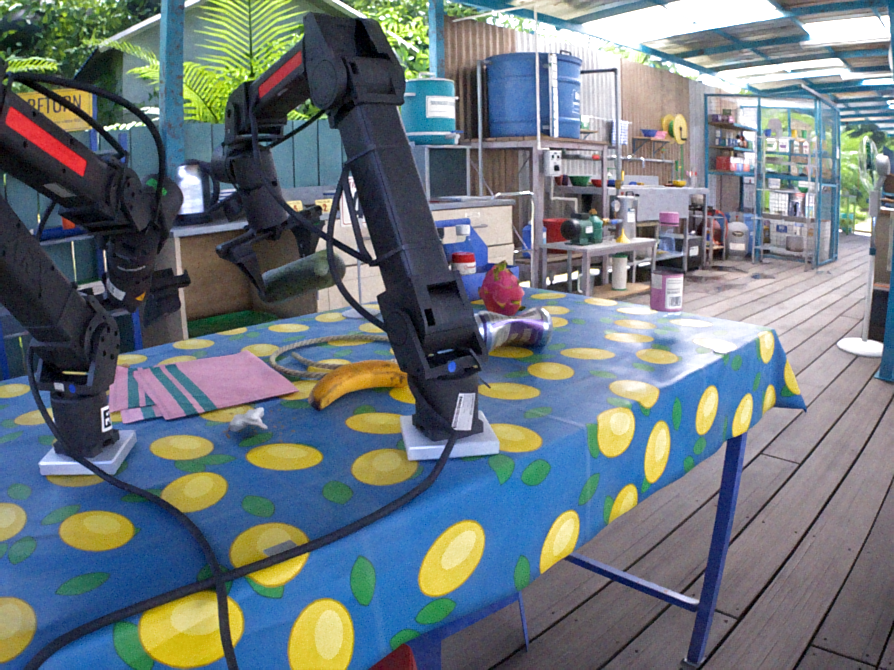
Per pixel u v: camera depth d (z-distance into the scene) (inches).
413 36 513.67
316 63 25.42
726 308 190.87
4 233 17.96
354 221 25.42
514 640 55.93
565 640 55.50
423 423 25.32
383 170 24.82
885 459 85.41
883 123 500.66
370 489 22.46
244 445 26.04
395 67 26.36
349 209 25.44
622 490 30.31
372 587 20.15
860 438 93.76
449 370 24.69
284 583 17.86
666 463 32.84
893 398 110.44
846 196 467.58
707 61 302.58
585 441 27.39
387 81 25.91
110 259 26.69
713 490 81.61
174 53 90.90
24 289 19.26
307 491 22.29
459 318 25.09
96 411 23.24
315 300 95.08
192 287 101.04
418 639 47.85
